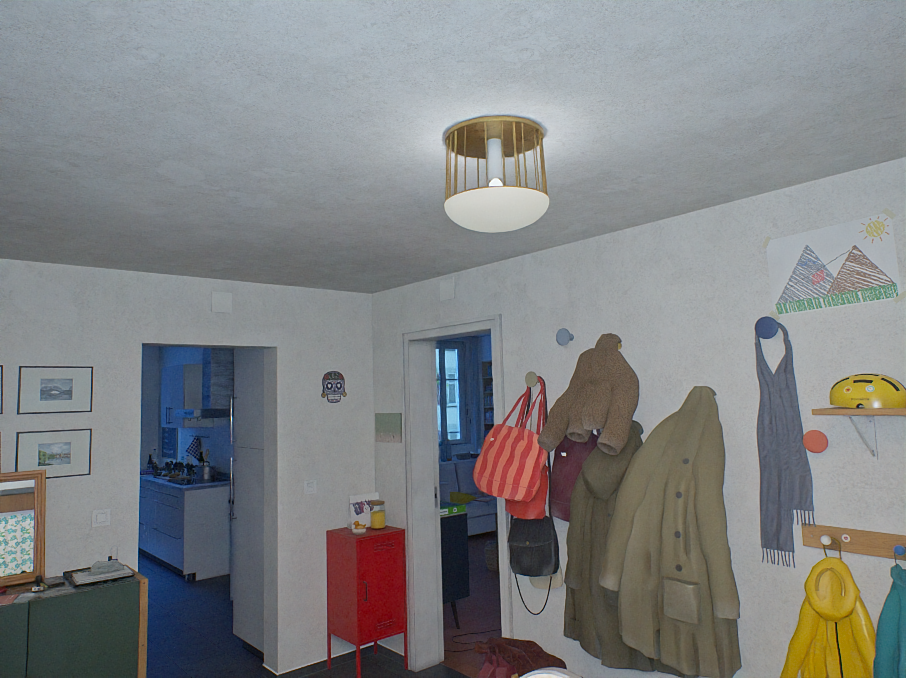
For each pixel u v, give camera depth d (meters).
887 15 1.369
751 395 2.577
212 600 5.752
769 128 1.934
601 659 2.774
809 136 2.007
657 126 1.892
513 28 1.367
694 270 2.782
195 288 3.889
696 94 1.697
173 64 1.473
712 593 2.239
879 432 2.242
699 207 2.739
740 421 2.607
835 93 1.720
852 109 1.823
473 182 2.331
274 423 4.175
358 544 4.000
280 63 1.480
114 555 3.490
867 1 1.317
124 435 3.572
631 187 2.444
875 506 2.243
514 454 3.144
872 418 2.254
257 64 1.482
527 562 3.249
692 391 2.660
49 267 3.418
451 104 1.709
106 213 2.578
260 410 4.390
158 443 9.139
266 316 4.159
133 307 3.660
